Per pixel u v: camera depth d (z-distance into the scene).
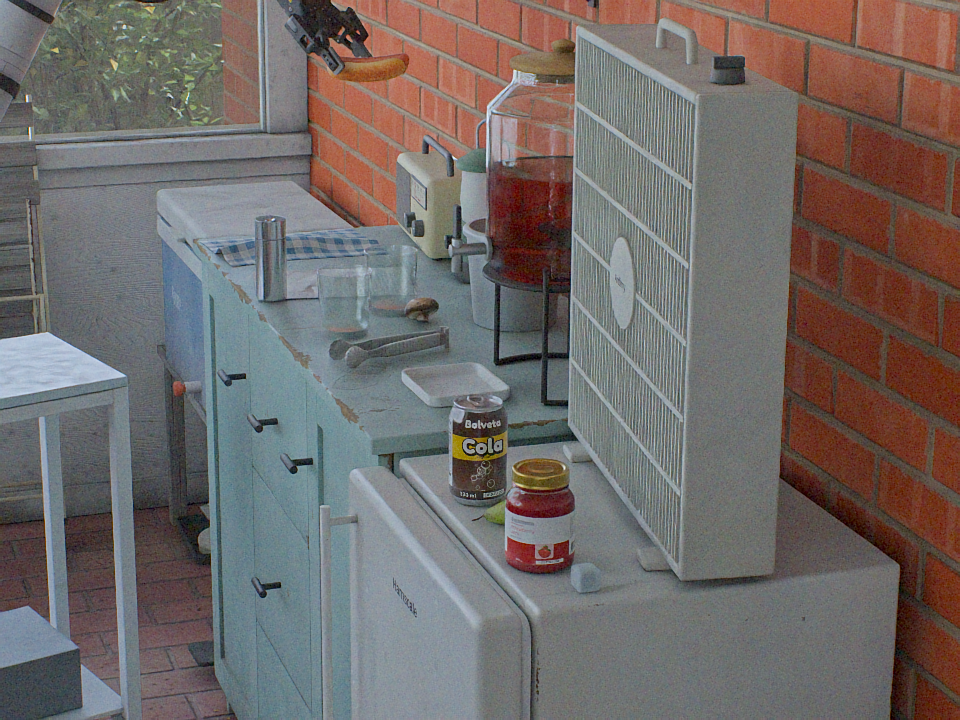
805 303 2.407
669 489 2.135
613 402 2.340
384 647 2.375
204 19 6.846
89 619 4.094
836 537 2.252
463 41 3.504
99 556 4.407
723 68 2.024
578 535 2.252
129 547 3.159
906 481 2.220
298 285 3.173
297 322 2.982
